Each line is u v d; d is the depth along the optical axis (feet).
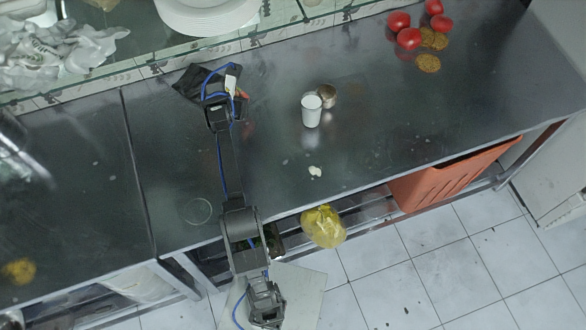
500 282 7.025
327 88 5.112
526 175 7.201
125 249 4.381
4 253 4.359
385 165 4.804
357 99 5.198
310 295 4.584
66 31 3.287
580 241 7.327
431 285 7.007
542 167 6.762
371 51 5.528
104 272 4.277
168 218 4.529
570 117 5.483
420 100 5.192
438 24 5.437
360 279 7.053
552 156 6.474
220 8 3.137
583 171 5.978
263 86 5.284
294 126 5.030
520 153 7.174
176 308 6.849
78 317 6.222
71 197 4.634
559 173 6.442
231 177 3.376
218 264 6.704
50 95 5.091
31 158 4.845
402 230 7.422
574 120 5.853
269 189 4.676
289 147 4.906
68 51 3.018
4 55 2.969
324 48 5.550
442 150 4.888
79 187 4.687
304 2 5.262
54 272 4.275
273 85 5.291
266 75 5.358
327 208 6.399
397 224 7.470
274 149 4.895
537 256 7.214
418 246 7.293
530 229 7.425
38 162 4.823
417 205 6.692
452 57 5.486
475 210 7.582
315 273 4.687
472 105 5.160
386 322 6.754
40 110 5.134
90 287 6.404
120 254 4.358
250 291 3.997
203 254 6.774
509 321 6.754
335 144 4.923
